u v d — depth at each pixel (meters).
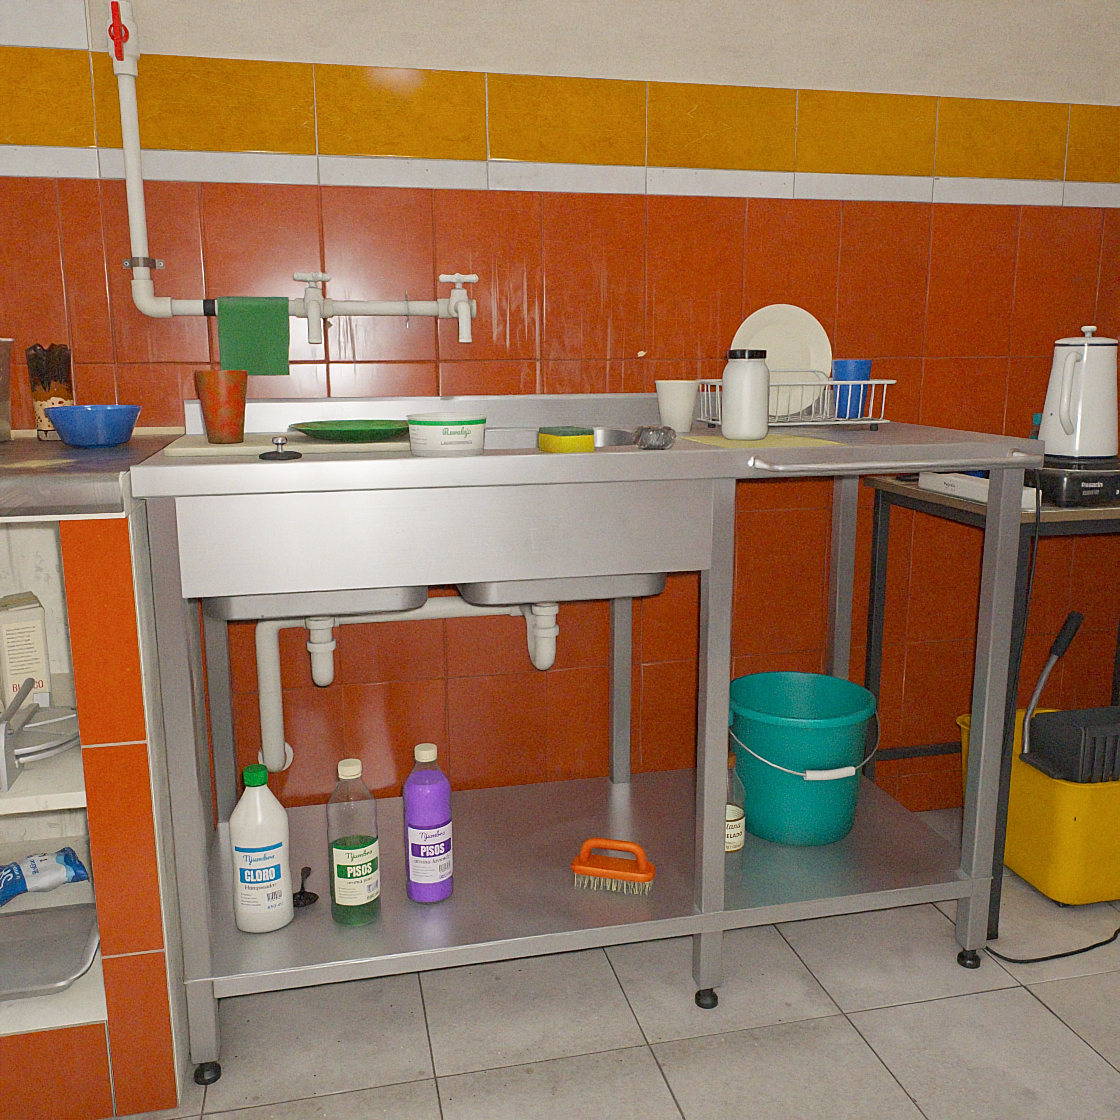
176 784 1.411
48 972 1.519
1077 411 1.775
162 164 1.784
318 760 2.041
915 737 2.338
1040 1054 1.558
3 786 1.376
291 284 1.866
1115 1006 1.670
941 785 2.377
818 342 1.992
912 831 1.907
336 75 1.819
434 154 1.879
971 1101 1.462
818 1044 1.583
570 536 1.471
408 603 1.573
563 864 1.791
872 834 1.896
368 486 1.368
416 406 1.936
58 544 1.849
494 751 2.119
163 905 1.408
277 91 1.803
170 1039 1.433
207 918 1.457
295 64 1.801
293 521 1.382
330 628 1.751
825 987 1.724
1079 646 2.391
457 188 1.901
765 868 1.774
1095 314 2.241
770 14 1.974
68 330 1.800
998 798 1.805
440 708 2.077
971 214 2.133
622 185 1.964
